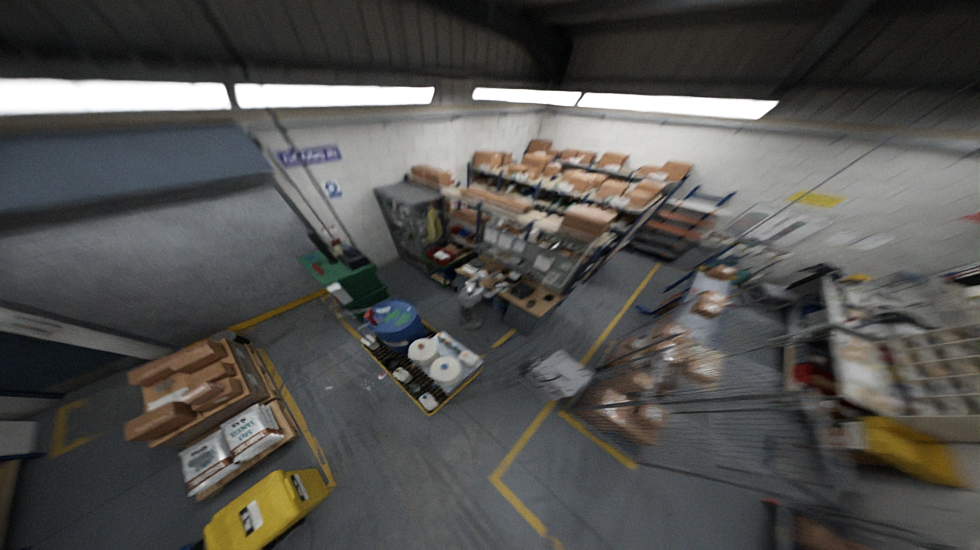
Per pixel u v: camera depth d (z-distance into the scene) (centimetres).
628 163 451.0
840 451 228.8
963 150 249.0
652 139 405.0
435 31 277.6
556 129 493.4
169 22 166.7
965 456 188.5
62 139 143.8
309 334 344.9
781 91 294.9
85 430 245.5
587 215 218.7
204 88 118.5
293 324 358.1
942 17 221.7
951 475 184.8
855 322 288.9
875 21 240.9
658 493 219.1
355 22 228.1
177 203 217.4
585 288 440.3
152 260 231.3
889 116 268.3
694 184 408.8
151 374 236.5
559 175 408.8
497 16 291.5
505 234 295.1
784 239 381.1
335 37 225.8
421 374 276.0
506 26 307.3
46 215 175.2
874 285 346.9
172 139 171.5
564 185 341.8
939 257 301.2
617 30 337.1
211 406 223.7
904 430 211.2
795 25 269.1
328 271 265.7
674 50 334.8
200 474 199.4
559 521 203.3
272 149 239.9
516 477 225.3
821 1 237.2
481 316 344.4
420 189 343.9
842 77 270.8
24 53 143.1
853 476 227.6
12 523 194.0
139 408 262.9
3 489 198.6
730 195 383.6
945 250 294.9
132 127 168.6
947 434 196.9
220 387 226.5
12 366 228.4
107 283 220.7
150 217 211.2
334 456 234.1
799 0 241.1
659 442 250.9
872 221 315.6
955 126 249.5
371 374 300.5
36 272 189.4
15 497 205.8
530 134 506.6
